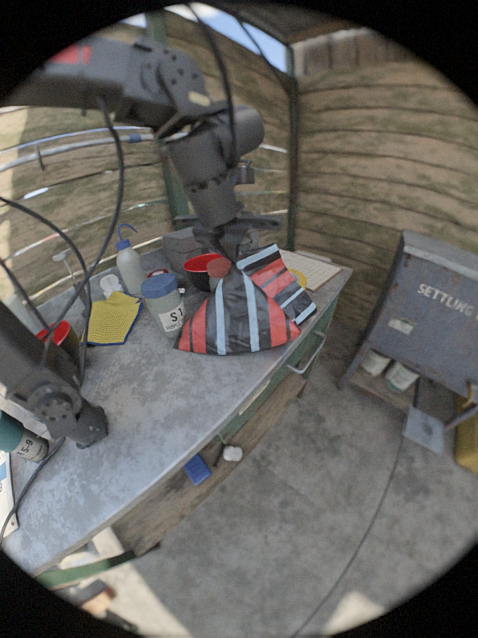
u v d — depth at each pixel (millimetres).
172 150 127
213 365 303
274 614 262
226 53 375
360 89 498
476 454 448
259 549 516
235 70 457
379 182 803
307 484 735
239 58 419
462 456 531
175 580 391
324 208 1159
